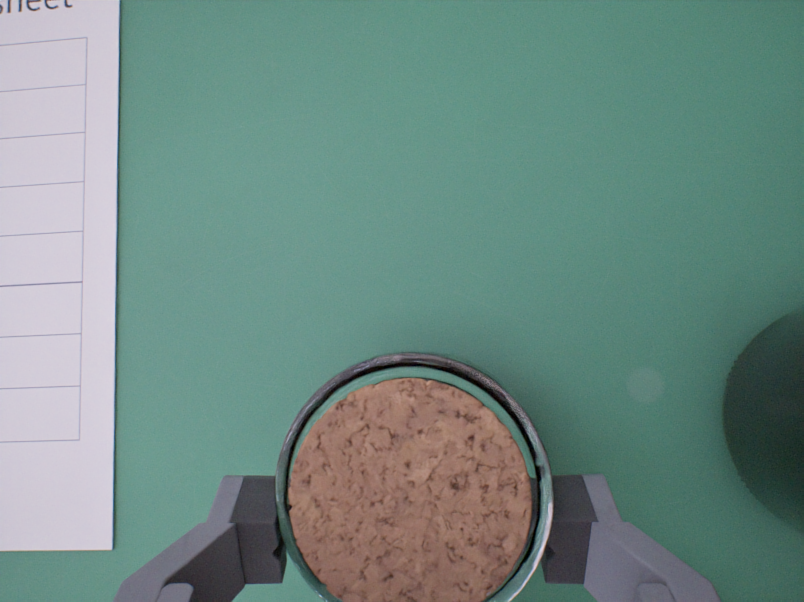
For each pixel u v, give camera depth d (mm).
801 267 214
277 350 229
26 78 250
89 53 249
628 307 218
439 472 138
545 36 232
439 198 229
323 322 229
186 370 232
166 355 233
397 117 234
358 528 138
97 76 247
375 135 234
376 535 137
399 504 138
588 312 220
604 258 221
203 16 247
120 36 250
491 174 228
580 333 219
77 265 240
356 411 140
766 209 217
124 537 228
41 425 234
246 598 221
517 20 234
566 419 217
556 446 216
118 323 237
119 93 247
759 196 218
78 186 243
